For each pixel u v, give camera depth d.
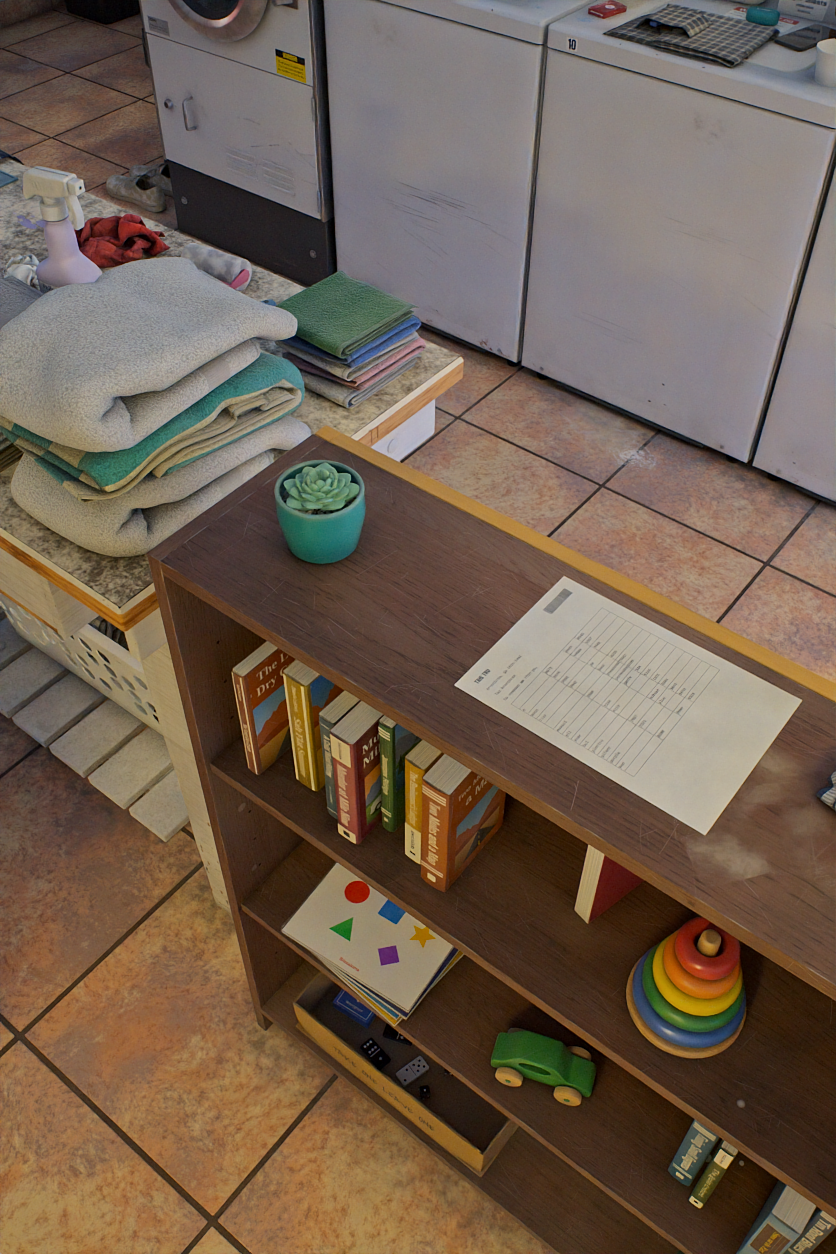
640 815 0.858
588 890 1.114
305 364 1.531
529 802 0.880
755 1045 1.064
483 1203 1.648
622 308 2.735
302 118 3.005
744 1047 1.062
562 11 2.472
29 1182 1.666
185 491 1.310
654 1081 1.041
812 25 2.389
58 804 2.128
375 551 1.059
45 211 1.446
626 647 0.975
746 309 2.519
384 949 1.443
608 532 2.652
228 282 1.697
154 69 3.259
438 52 2.637
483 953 1.129
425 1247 1.607
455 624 0.995
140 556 1.316
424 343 1.564
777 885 0.817
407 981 1.413
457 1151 1.589
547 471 2.807
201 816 1.761
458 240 2.938
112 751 1.978
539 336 2.954
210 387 1.258
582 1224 1.547
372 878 1.188
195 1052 1.803
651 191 2.497
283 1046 1.810
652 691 0.941
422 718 0.923
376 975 1.419
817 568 2.569
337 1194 1.657
